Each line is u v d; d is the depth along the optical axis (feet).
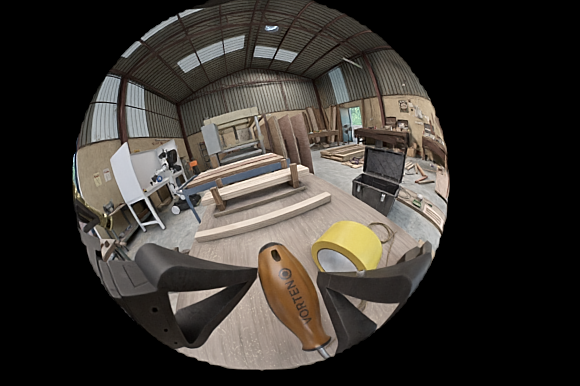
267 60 13.958
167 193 11.579
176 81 10.326
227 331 0.238
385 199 2.435
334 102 17.915
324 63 12.002
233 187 1.463
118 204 4.221
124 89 2.929
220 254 0.807
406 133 5.114
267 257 0.225
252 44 9.372
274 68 16.708
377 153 3.195
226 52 9.633
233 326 0.274
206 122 4.087
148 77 5.555
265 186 1.402
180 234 4.632
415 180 2.627
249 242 0.886
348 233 0.354
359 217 0.741
